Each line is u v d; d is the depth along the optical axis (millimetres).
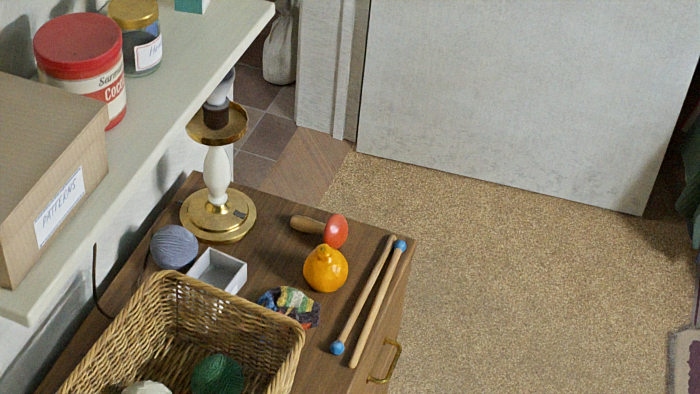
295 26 3187
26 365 1369
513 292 2646
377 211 2839
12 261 896
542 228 2833
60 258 951
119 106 1091
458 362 2463
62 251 958
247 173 2920
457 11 2588
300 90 2996
